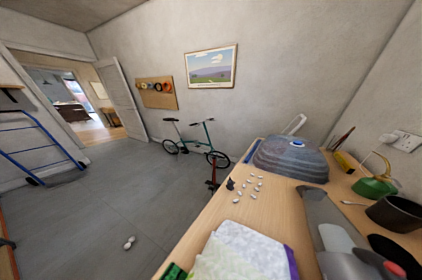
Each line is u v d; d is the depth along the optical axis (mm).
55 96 5082
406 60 601
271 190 450
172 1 1210
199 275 205
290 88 1136
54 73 5199
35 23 1628
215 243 243
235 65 1240
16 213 1081
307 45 946
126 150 2344
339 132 1005
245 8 998
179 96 1800
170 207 1162
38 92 1786
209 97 1578
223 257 221
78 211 1108
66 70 2957
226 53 1215
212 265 207
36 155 1431
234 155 1908
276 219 343
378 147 597
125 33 1662
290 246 281
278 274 200
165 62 1609
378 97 704
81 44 2015
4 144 1240
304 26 903
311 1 832
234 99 1439
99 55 2154
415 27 611
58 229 959
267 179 510
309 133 1259
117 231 951
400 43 673
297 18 899
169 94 1843
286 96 1184
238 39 1125
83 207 1148
